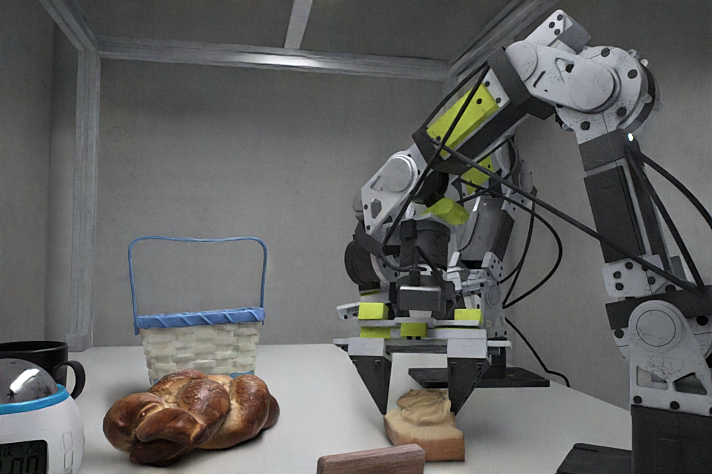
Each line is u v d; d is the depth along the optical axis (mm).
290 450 656
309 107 1953
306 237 1938
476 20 2083
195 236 1867
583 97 590
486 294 1006
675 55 1352
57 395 486
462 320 682
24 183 1555
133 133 1838
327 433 721
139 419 610
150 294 1834
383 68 1479
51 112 1786
